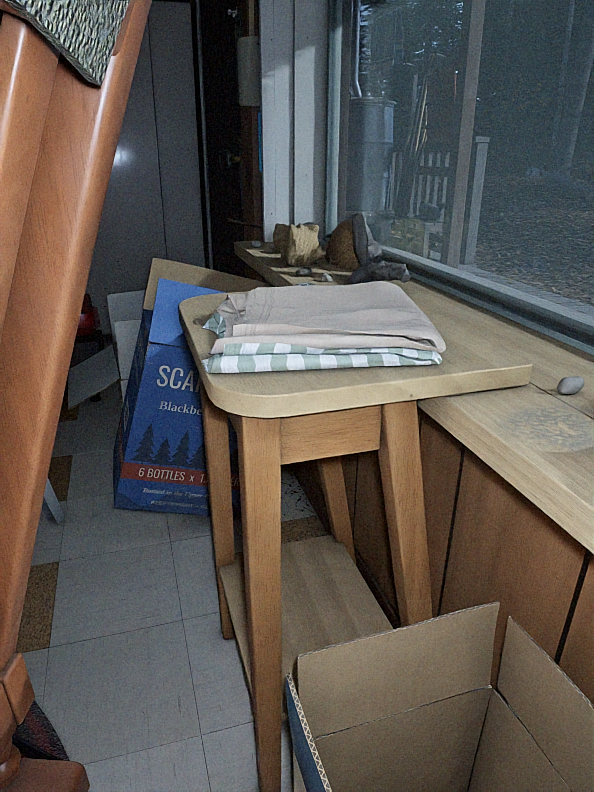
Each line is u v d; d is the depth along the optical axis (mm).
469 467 649
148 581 1069
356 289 642
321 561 886
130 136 2141
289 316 569
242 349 476
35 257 331
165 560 1125
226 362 472
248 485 493
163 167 2228
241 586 834
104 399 1861
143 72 2067
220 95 1803
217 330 578
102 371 1402
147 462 1122
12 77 219
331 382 464
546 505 380
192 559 1129
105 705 820
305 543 927
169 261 1224
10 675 486
